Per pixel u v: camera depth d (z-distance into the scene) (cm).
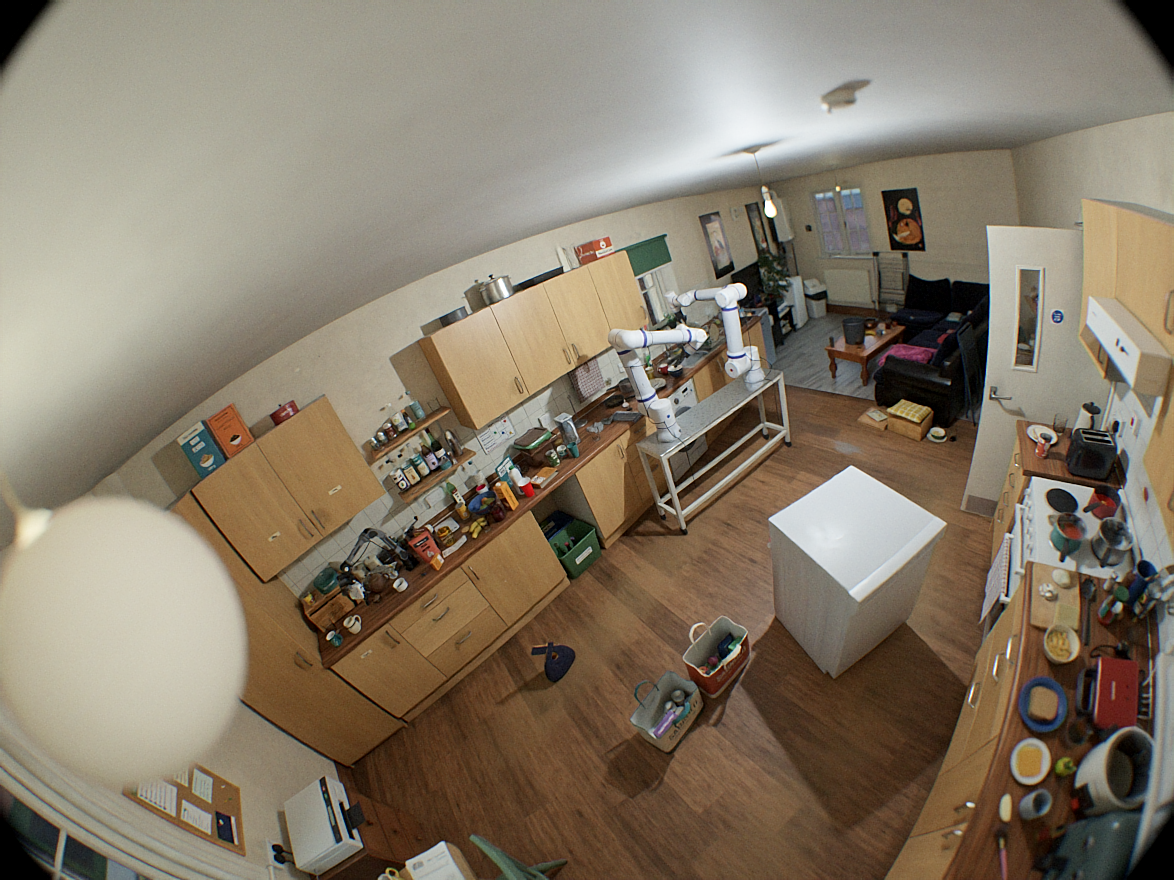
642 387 283.6
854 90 64.0
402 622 213.1
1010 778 40.1
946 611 157.1
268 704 155.4
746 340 421.8
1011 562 117.6
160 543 26.0
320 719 177.4
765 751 146.8
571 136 72.1
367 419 239.8
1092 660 44.1
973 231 301.1
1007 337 134.4
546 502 347.6
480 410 260.5
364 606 218.8
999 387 150.2
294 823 93.1
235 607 35.8
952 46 28.6
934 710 118.8
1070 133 69.0
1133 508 59.0
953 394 256.7
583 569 312.9
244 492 168.0
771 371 322.4
